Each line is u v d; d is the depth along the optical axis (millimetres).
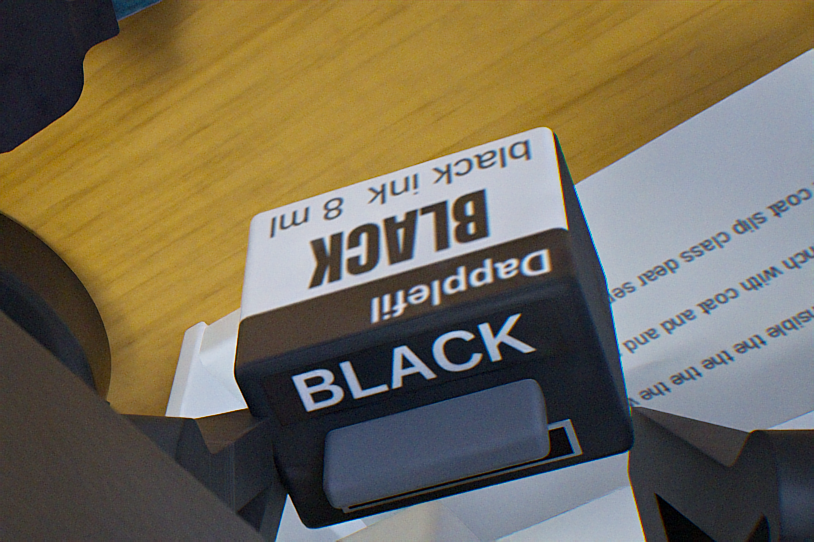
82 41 366
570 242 252
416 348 252
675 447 242
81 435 59
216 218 424
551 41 377
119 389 464
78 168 424
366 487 250
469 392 255
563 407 254
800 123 358
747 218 374
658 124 384
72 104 370
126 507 58
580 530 311
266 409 261
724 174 369
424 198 276
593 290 262
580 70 380
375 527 339
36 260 433
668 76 376
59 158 423
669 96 379
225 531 62
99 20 366
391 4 380
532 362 251
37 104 367
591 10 371
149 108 409
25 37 360
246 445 248
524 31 377
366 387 257
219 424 255
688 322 394
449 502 440
